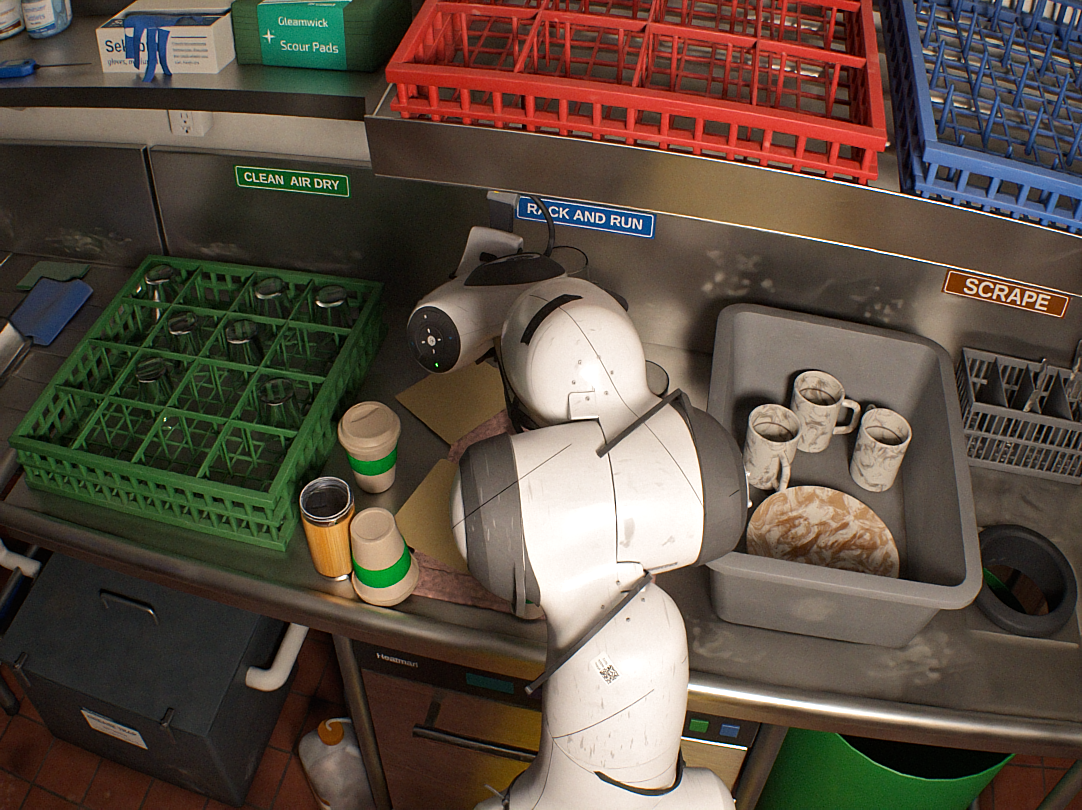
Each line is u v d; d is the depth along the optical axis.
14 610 2.292
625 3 1.138
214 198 1.710
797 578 1.121
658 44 1.084
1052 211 0.840
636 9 1.067
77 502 1.394
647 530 0.646
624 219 1.557
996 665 1.212
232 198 1.701
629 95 0.875
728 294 1.601
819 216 0.921
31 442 1.344
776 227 0.946
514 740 1.424
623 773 0.661
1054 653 1.220
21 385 1.600
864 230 0.919
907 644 1.244
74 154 1.712
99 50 1.386
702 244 1.553
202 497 1.414
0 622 2.180
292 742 2.088
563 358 0.687
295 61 1.277
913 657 1.228
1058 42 1.147
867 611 1.182
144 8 1.321
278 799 1.980
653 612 0.634
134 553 1.300
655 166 0.925
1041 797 1.961
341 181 1.629
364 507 1.412
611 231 1.577
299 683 2.205
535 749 1.428
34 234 1.872
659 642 0.623
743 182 0.914
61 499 1.397
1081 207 0.825
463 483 0.653
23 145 1.723
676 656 0.630
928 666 1.216
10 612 2.286
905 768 1.942
